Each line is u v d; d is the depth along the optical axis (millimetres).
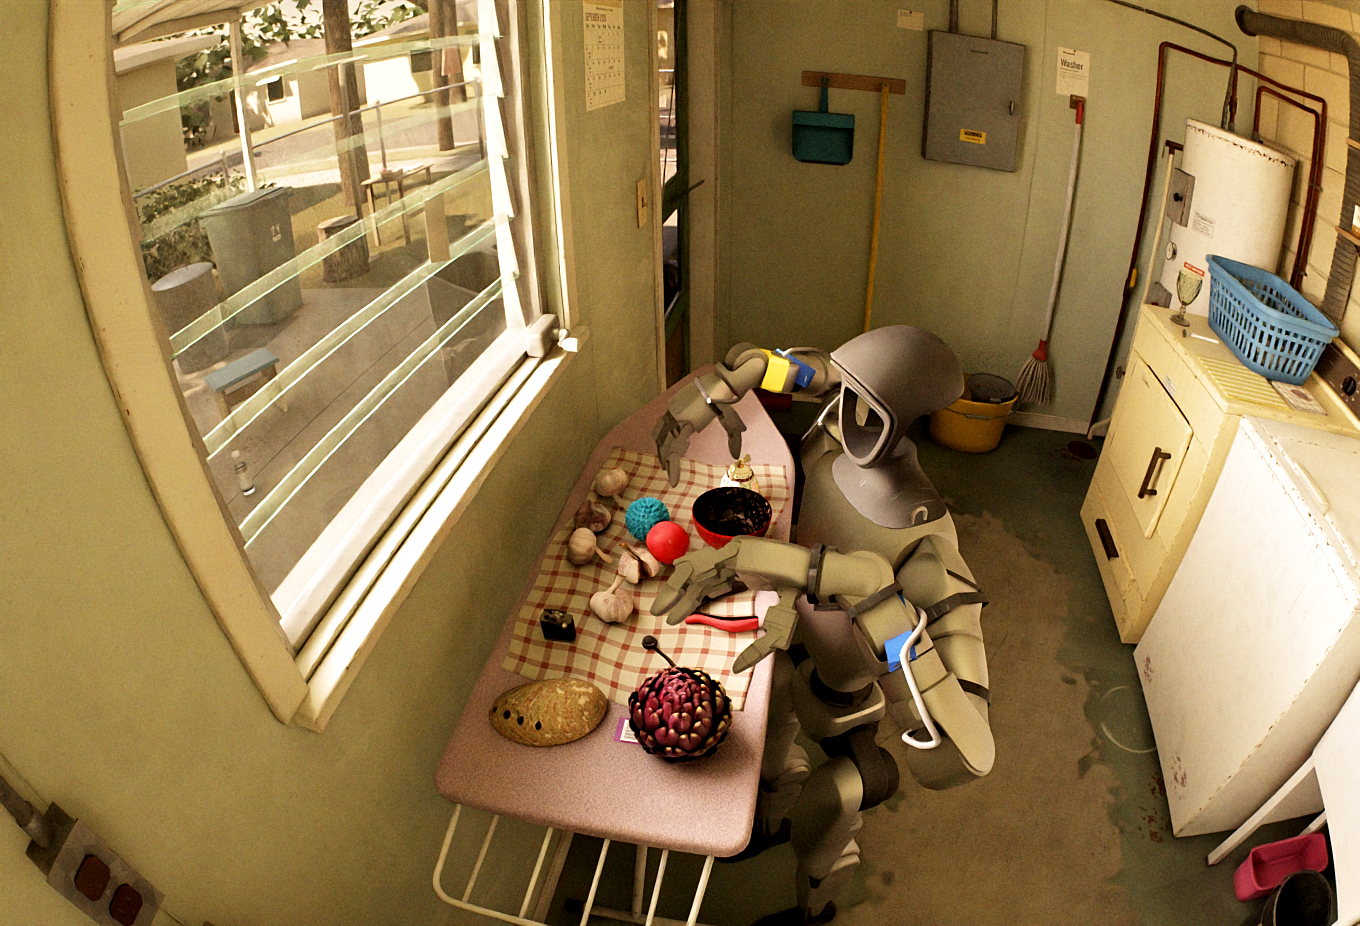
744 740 813
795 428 3049
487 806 740
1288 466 1192
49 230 280
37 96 231
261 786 529
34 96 228
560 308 1218
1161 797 1481
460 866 962
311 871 591
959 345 2928
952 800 1591
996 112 2237
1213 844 1311
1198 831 1314
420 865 834
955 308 2839
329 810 635
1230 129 1840
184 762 432
